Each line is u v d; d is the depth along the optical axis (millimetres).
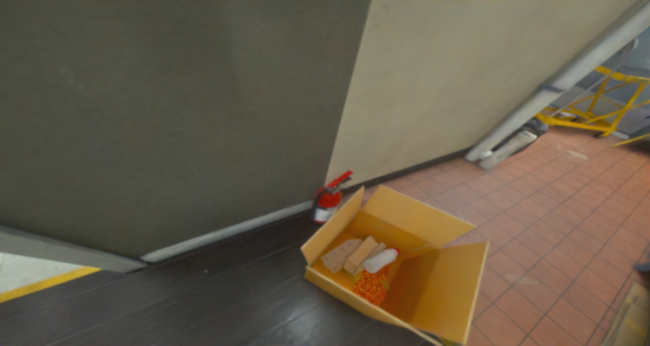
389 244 835
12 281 689
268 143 530
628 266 1051
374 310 543
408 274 740
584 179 1553
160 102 336
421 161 1258
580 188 1467
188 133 406
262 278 793
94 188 416
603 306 888
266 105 431
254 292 757
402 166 1176
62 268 732
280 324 700
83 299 680
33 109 275
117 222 528
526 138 1204
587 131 2201
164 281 744
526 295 879
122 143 365
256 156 551
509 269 953
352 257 790
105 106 308
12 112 268
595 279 974
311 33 350
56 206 412
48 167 344
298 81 417
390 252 789
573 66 950
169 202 552
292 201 905
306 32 345
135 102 321
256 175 624
